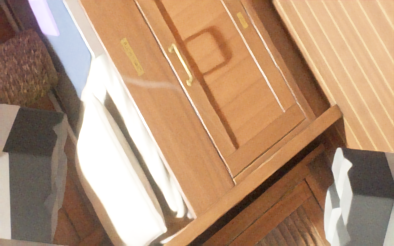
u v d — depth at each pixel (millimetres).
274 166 1898
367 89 1828
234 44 1972
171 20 1946
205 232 2592
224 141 1895
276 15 2059
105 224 2174
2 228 138
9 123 140
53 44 2217
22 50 2250
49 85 2307
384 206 137
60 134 144
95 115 1888
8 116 142
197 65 1933
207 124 1895
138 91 1872
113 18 1902
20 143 136
